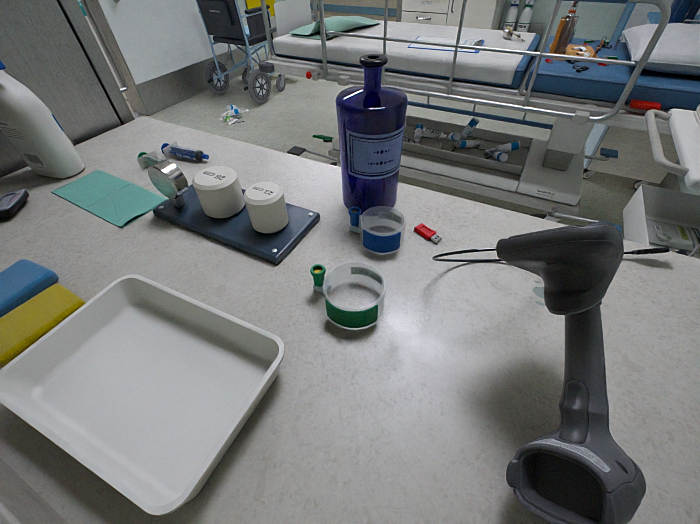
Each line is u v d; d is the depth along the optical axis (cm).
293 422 32.8
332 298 43.5
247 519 27.6
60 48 69.9
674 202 110.8
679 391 34.2
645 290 43.5
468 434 31.8
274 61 177.4
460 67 140.4
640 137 194.0
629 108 124.8
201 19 328.2
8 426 33.1
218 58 358.6
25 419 29.6
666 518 27.1
